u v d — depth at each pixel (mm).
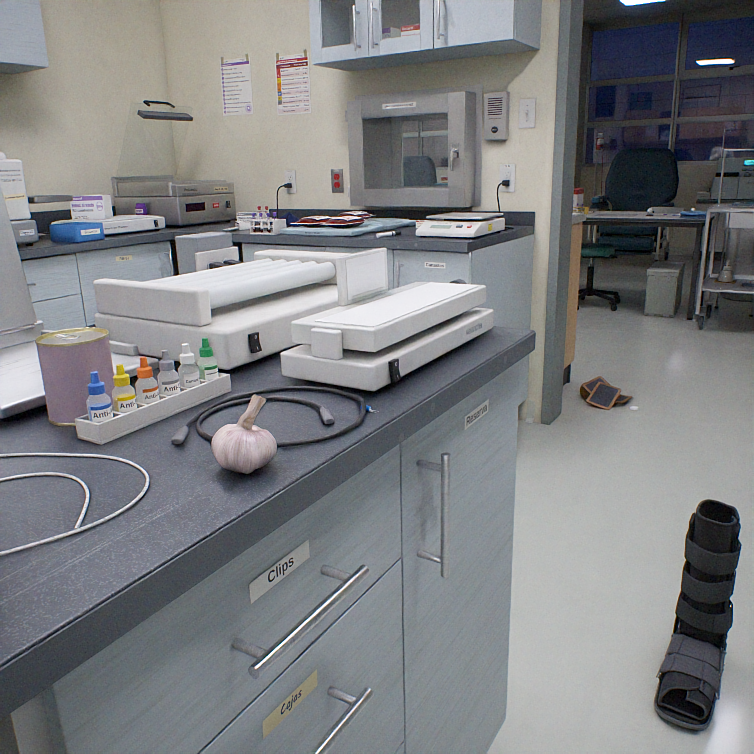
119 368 698
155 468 615
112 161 3581
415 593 881
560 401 3202
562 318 3050
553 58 2696
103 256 2838
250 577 585
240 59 3505
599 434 2981
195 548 489
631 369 3896
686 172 8252
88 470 614
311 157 3430
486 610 1134
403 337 837
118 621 437
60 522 523
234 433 589
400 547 826
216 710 569
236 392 820
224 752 586
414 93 3044
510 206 2947
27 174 3199
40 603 424
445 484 817
